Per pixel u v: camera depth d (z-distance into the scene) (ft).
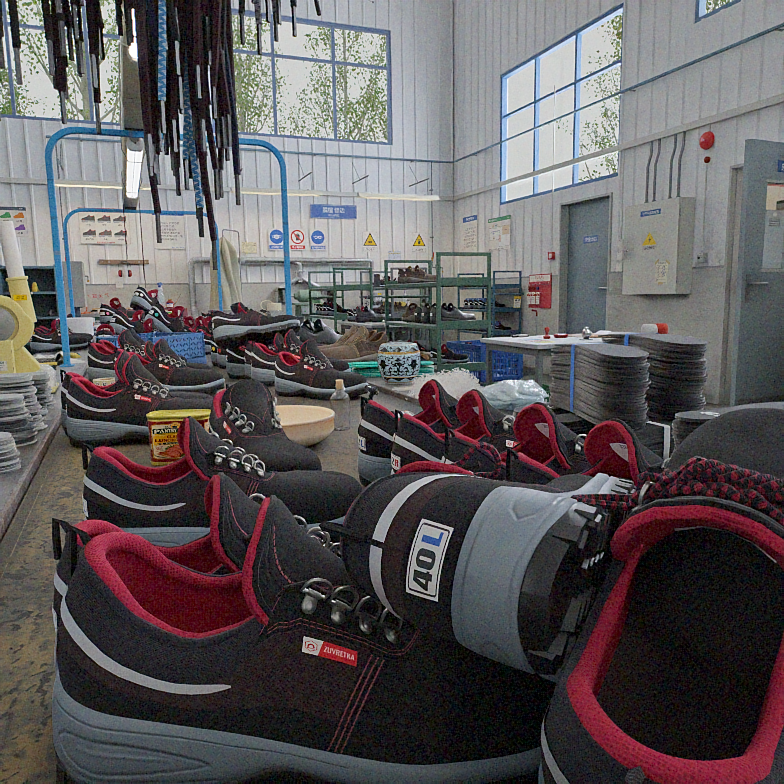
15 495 2.906
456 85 32.571
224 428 3.113
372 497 1.091
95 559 1.092
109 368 6.881
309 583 1.075
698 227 19.577
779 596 1.193
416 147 32.426
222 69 1.271
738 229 18.664
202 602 1.302
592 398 3.517
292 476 2.385
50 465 3.575
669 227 19.723
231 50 1.294
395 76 31.627
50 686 1.529
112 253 28.058
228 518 1.371
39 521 2.672
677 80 19.913
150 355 6.490
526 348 11.707
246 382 3.195
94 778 1.066
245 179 29.681
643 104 21.250
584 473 2.055
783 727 0.808
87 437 3.964
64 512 2.780
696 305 19.775
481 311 28.798
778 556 0.844
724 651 1.122
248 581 1.064
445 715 1.109
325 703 1.082
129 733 1.058
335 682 1.082
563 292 26.028
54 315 26.567
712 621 1.171
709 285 19.285
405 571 1.004
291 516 1.190
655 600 1.222
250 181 29.773
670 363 3.559
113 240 27.942
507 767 1.117
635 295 22.105
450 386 5.514
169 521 2.133
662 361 3.596
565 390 3.968
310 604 1.077
